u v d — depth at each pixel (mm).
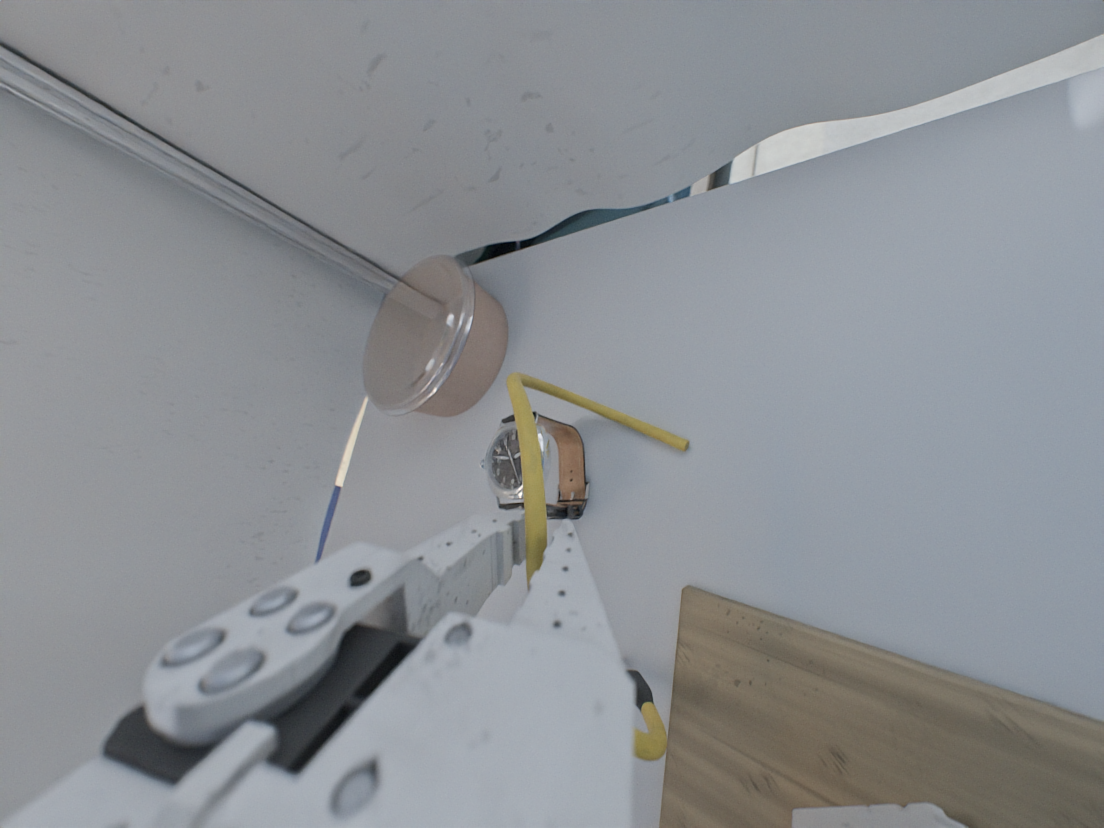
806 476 164
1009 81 803
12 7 204
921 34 153
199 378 320
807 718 136
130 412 290
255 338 347
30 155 247
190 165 292
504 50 190
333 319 407
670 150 220
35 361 252
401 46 193
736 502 177
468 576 92
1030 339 135
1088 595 113
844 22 160
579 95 199
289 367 372
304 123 263
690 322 217
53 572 261
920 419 147
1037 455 127
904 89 173
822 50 172
